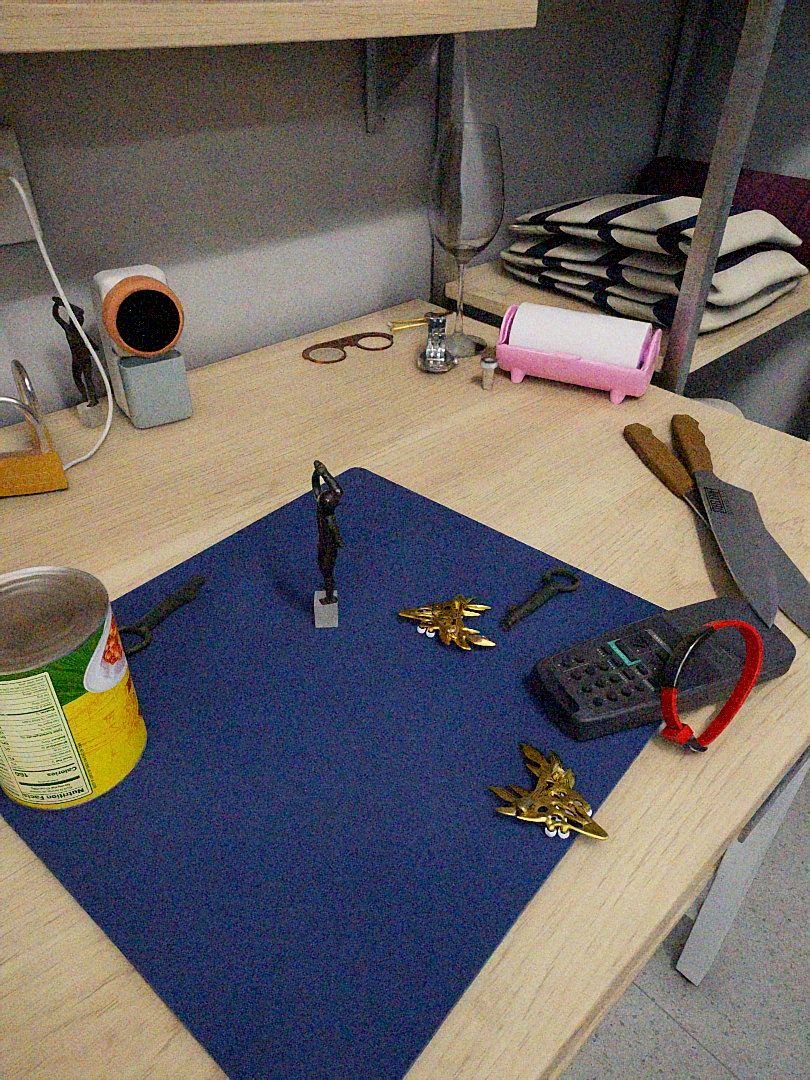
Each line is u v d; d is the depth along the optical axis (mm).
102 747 397
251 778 422
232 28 566
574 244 985
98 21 507
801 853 1305
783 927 1205
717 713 471
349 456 709
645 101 1216
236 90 760
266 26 582
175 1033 328
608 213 920
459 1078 316
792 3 1120
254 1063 315
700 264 778
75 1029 329
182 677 481
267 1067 314
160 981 340
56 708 366
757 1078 1046
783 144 1195
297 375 847
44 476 640
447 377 849
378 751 438
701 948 1078
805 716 471
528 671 489
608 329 781
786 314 980
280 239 866
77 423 749
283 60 780
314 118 831
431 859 386
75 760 389
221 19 558
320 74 814
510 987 344
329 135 852
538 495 662
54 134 669
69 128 675
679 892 381
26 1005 336
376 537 601
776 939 1191
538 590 540
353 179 899
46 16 487
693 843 401
